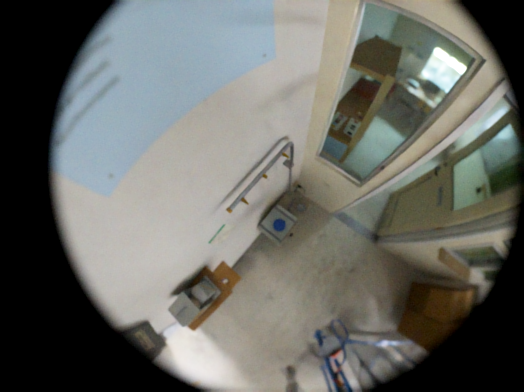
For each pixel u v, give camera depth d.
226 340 1.020
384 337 0.954
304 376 0.736
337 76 0.537
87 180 0.100
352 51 0.440
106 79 0.081
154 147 0.206
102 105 0.092
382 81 0.528
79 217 0.092
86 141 0.087
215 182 0.434
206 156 0.343
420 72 2.341
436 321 0.595
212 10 0.137
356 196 1.163
